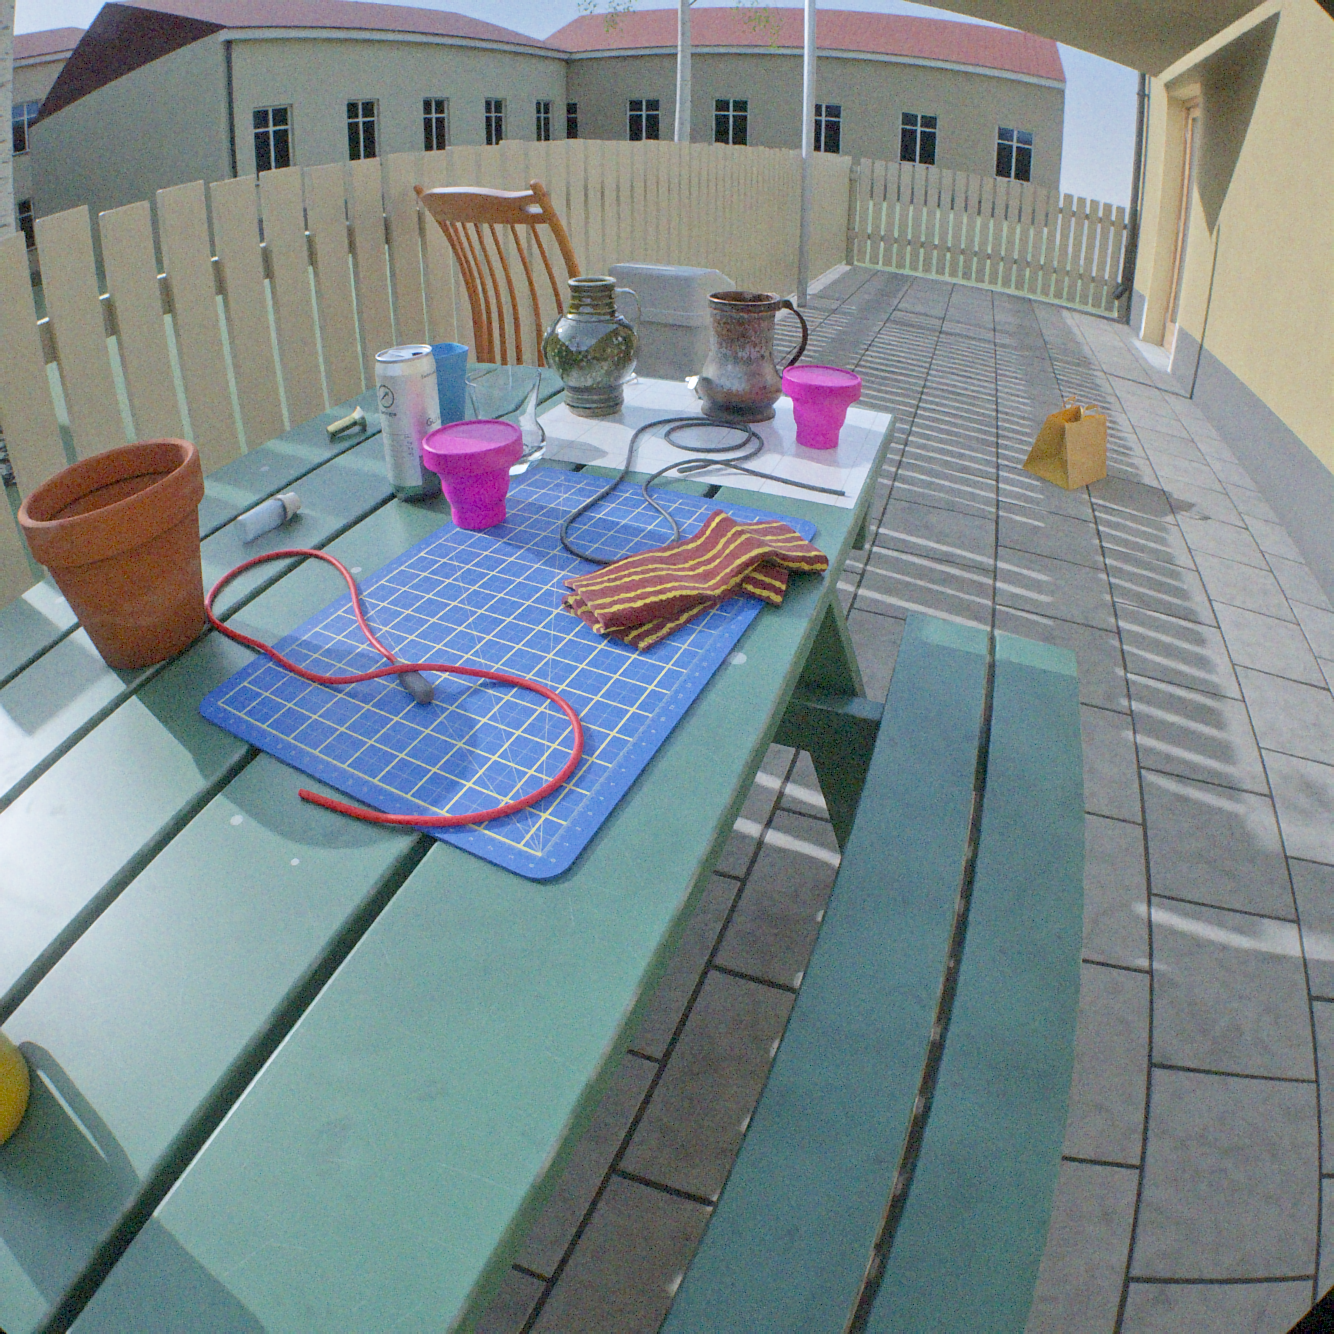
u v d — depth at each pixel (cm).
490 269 150.6
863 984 66.3
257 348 135.6
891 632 189.1
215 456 133.6
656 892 39.9
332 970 36.9
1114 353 478.9
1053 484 269.1
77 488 54.5
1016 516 244.9
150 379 114.2
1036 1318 66.0
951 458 283.6
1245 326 304.4
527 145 197.7
